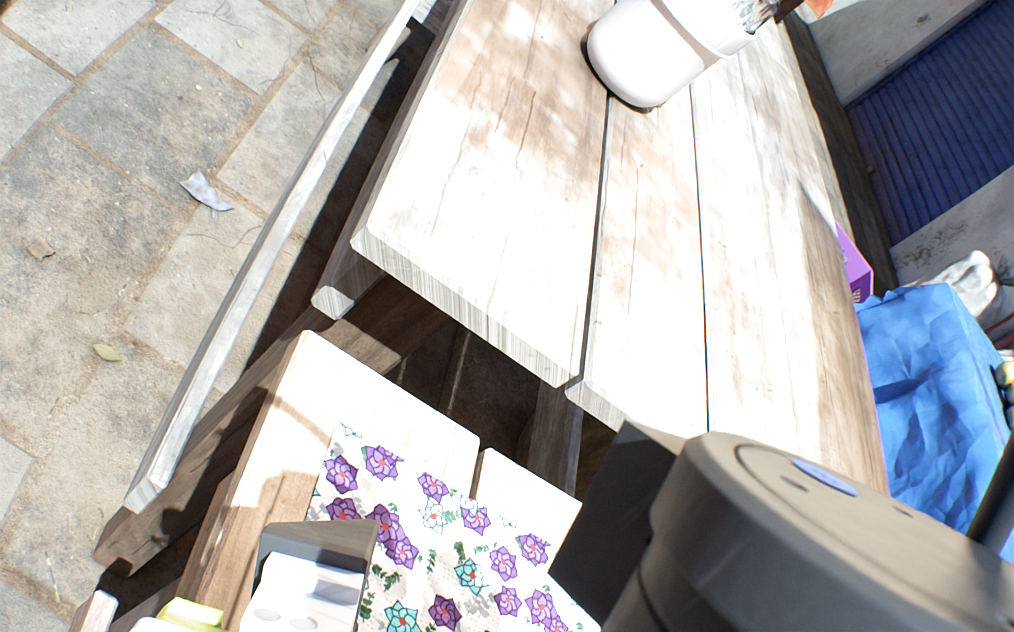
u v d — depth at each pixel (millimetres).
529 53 622
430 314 519
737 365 590
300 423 357
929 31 4991
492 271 452
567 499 445
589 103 646
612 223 568
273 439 344
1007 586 64
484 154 506
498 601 377
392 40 1322
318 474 350
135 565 907
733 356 592
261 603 166
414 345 542
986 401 1645
